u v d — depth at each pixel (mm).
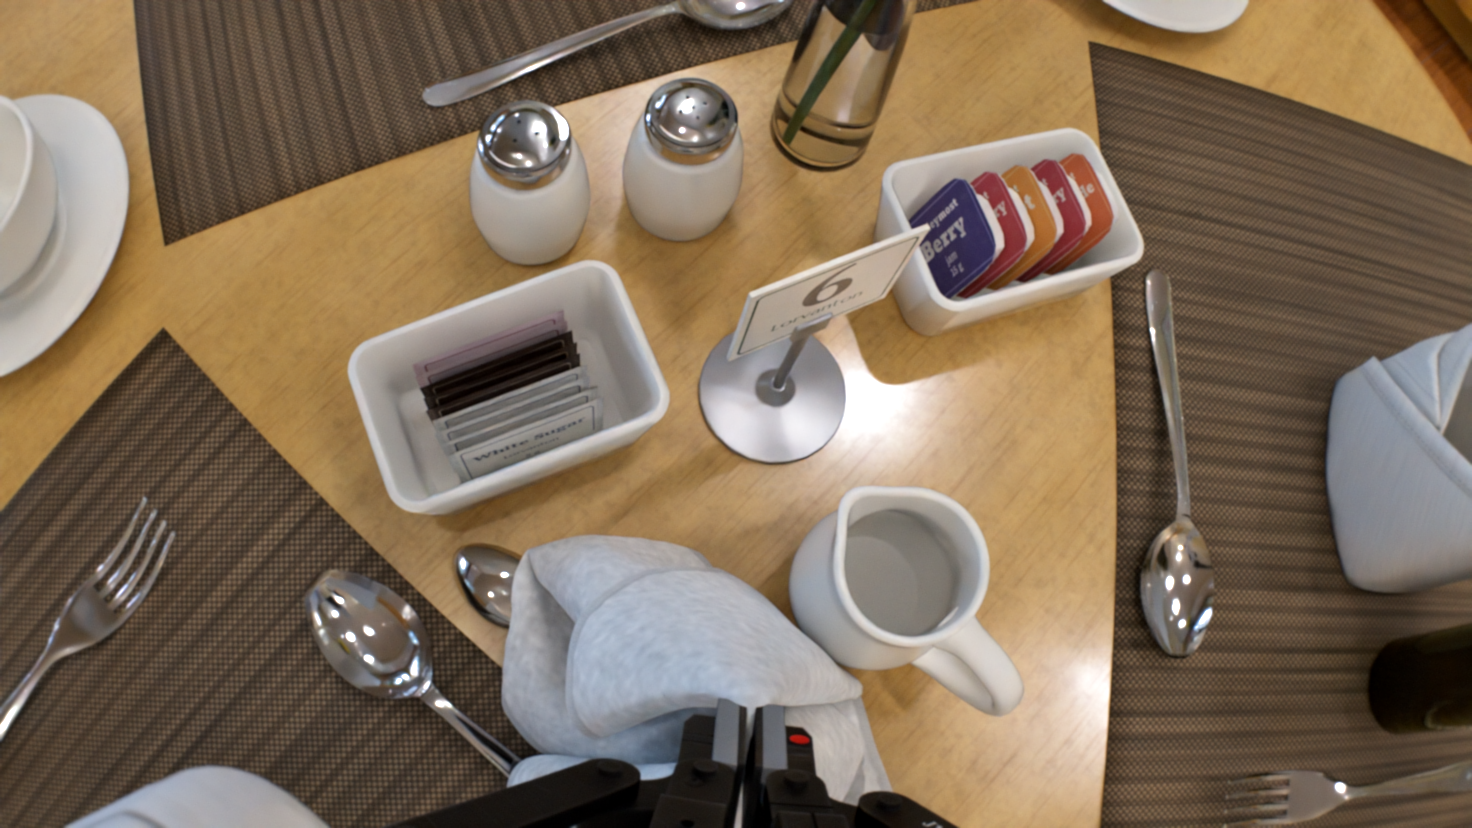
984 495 423
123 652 364
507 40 464
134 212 421
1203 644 413
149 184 425
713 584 350
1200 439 441
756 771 206
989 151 417
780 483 416
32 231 363
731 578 378
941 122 476
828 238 450
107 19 450
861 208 457
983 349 443
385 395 387
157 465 388
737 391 419
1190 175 485
